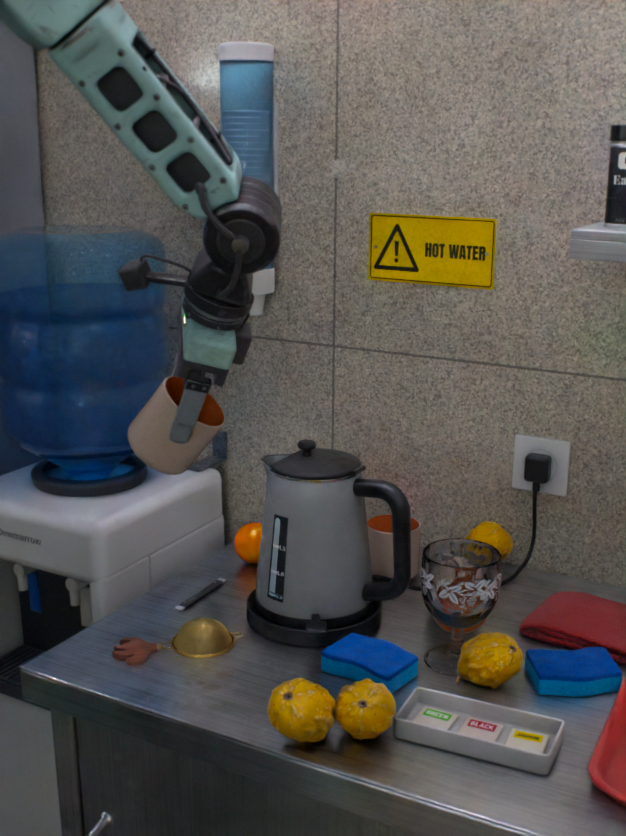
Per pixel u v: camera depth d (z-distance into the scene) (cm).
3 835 173.6
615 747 105.2
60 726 125.2
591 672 116.4
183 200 91.3
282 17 150.2
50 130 175.9
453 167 143.8
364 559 130.0
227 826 116.4
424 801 97.8
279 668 122.0
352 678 119.3
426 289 150.5
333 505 125.1
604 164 133.9
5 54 165.7
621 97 130.7
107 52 83.2
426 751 105.5
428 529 160.6
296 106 152.8
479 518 155.9
